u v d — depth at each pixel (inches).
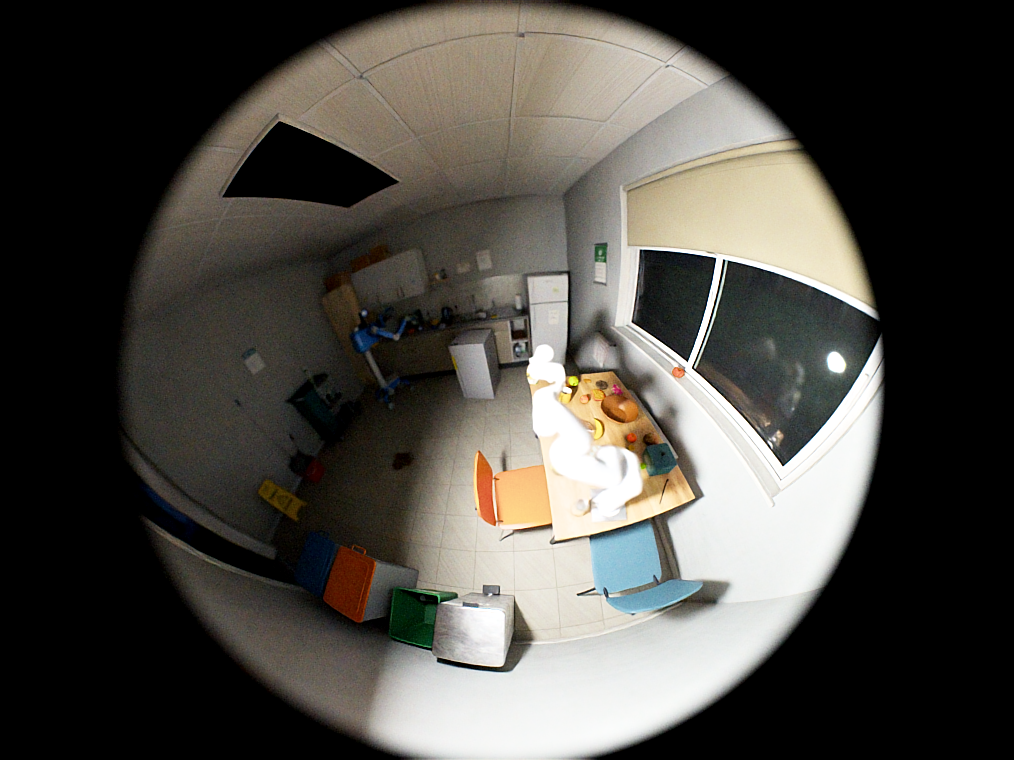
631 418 40.96
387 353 115.84
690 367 33.97
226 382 33.00
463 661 10.96
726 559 12.02
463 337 92.51
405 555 43.01
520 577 36.71
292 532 41.39
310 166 14.00
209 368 24.70
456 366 92.92
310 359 84.29
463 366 92.12
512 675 9.16
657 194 24.82
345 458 78.05
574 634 20.67
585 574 33.83
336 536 45.10
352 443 86.62
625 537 28.75
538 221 86.66
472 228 90.04
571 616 25.05
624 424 41.73
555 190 69.67
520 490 44.44
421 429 90.71
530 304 95.81
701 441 27.56
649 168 21.19
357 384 126.47
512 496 43.45
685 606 13.87
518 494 43.65
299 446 69.78
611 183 37.23
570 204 71.61
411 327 113.90
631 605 12.92
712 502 21.11
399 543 46.29
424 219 84.99
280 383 63.05
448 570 39.64
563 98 11.84
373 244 90.76
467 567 40.39
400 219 78.46
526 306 113.09
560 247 95.35
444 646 13.18
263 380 52.89
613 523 24.75
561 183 60.07
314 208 31.06
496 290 113.25
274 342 59.24
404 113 12.72
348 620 16.04
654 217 29.75
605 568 24.89
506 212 84.15
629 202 35.81
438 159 33.49
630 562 24.14
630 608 12.11
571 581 33.18
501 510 40.68
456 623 17.06
